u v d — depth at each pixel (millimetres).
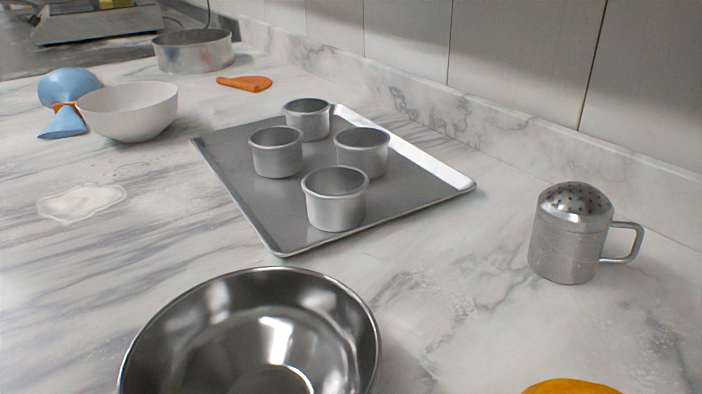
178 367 378
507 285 490
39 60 1399
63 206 661
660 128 549
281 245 560
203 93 1074
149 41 1568
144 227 609
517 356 412
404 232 578
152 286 510
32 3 1776
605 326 438
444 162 692
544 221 472
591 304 462
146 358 353
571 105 636
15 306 491
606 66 580
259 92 1065
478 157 745
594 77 597
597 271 504
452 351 419
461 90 801
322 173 611
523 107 703
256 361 406
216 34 1339
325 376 384
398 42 903
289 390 384
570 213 449
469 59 764
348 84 1042
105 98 886
